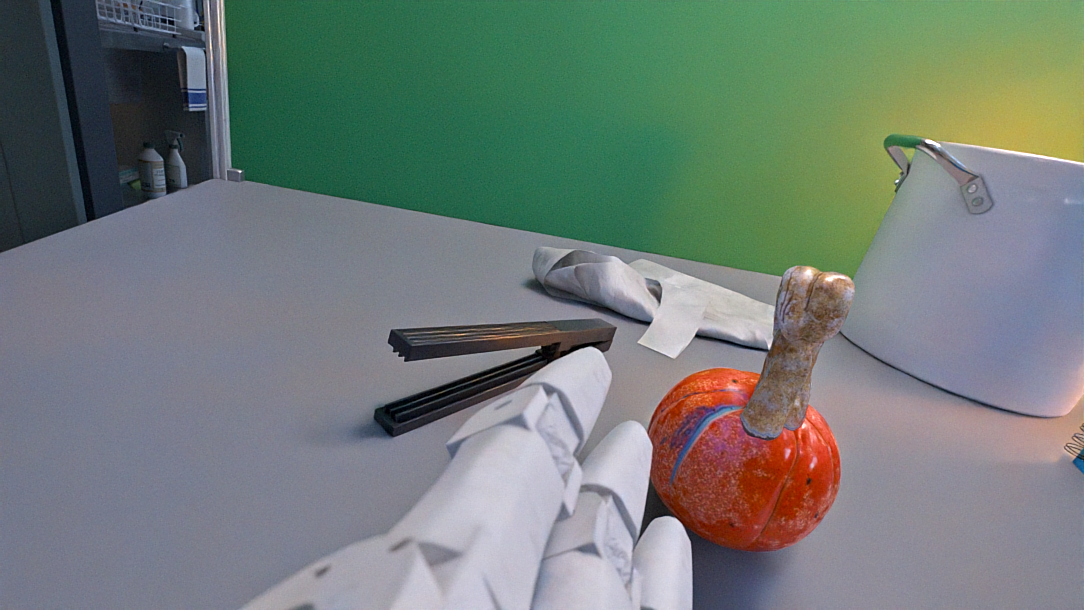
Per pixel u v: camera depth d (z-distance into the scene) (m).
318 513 0.263
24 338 0.341
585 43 0.772
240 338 0.396
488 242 0.778
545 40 0.765
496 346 0.368
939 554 0.335
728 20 0.777
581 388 0.082
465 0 0.732
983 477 0.439
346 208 0.785
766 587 0.280
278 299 0.467
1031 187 0.526
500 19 0.747
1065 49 0.846
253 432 0.306
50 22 0.971
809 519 0.255
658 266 0.840
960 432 0.511
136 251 0.497
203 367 0.353
